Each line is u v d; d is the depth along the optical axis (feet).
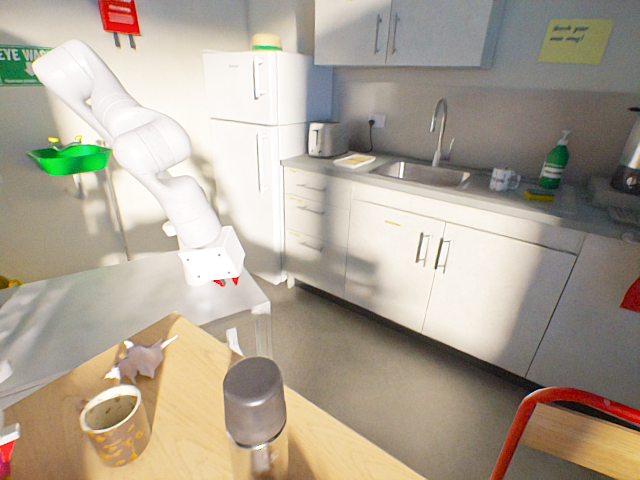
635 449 1.762
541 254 4.049
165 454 1.729
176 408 1.974
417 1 4.676
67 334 2.721
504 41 5.018
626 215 3.729
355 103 6.780
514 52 4.993
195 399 2.035
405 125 6.333
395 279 5.469
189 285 3.430
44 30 4.766
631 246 3.503
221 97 6.167
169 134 1.494
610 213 3.827
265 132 5.822
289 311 6.559
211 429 1.863
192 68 6.863
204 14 6.756
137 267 3.715
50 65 1.817
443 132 5.670
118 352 2.357
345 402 4.723
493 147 5.578
